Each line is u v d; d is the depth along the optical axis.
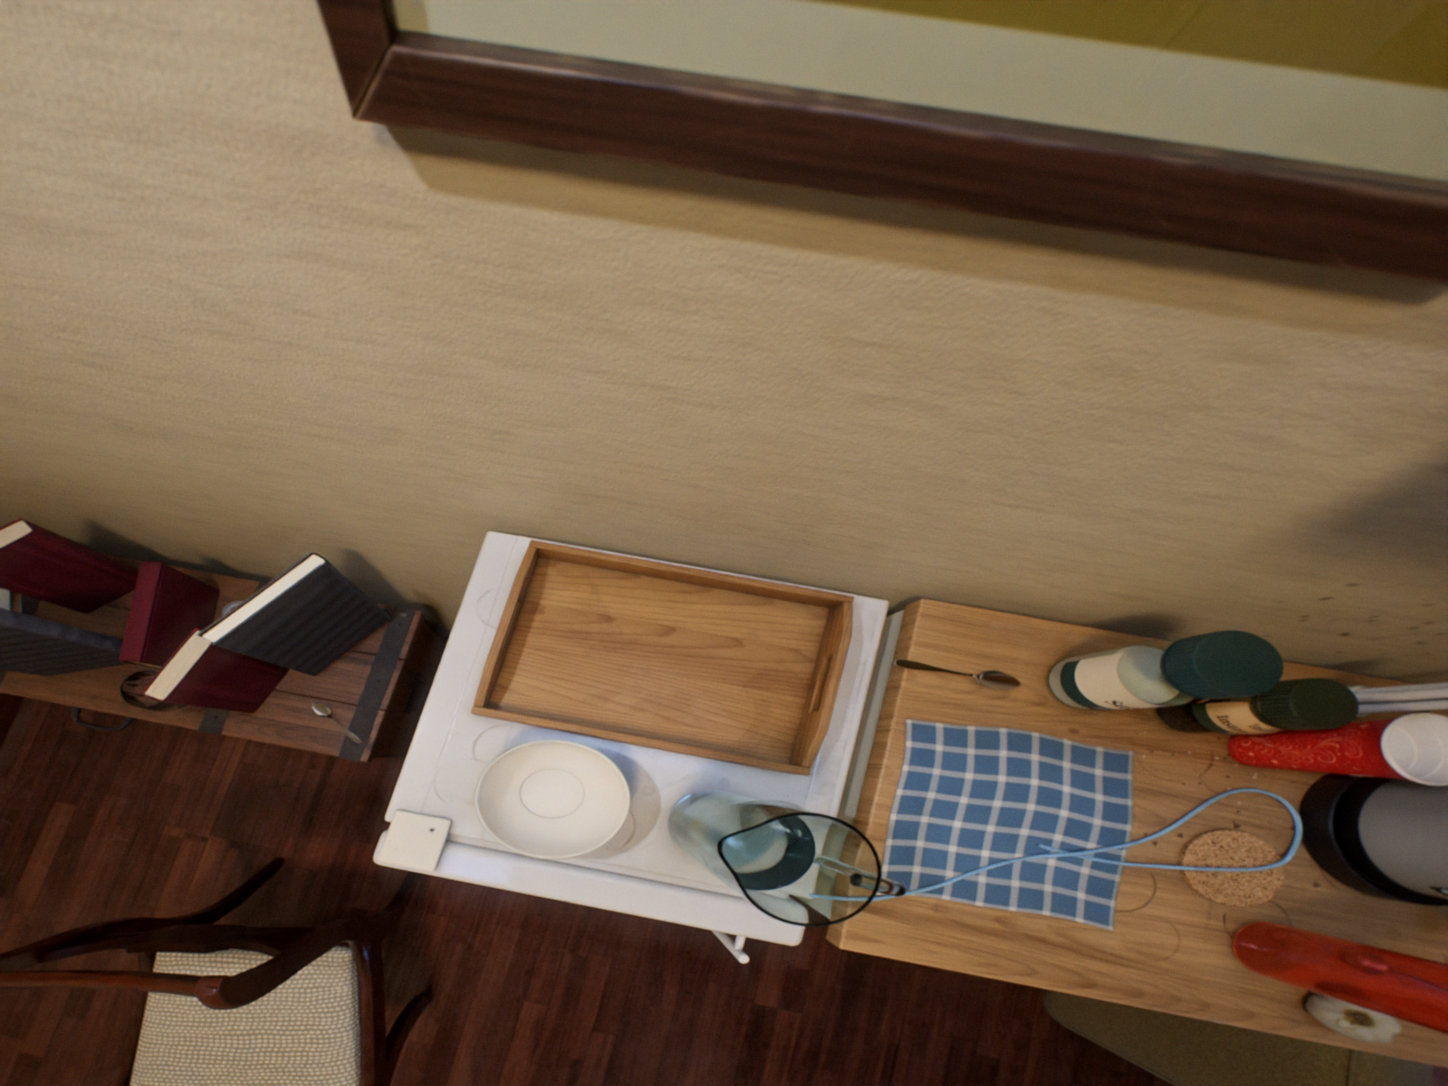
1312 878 0.511
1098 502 0.374
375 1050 0.896
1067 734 0.532
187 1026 0.873
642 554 0.614
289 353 0.377
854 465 0.383
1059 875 0.512
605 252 0.258
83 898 1.344
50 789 1.383
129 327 0.381
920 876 0.512
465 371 0.361
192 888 1.346
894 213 0.218
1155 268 0.220
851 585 0.591
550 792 0.539
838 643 0.519
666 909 0.534
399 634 0.960
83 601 0.934
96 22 0.204
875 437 0.350
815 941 1.319
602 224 0.245
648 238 0.247
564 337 0.315
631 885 0.538
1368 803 0.487
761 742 0.544
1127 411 0.293
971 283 0.240
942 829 0.518
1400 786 0.480
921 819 0.519
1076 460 0.337
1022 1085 1.271
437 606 1.066
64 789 1.383
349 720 0.941
